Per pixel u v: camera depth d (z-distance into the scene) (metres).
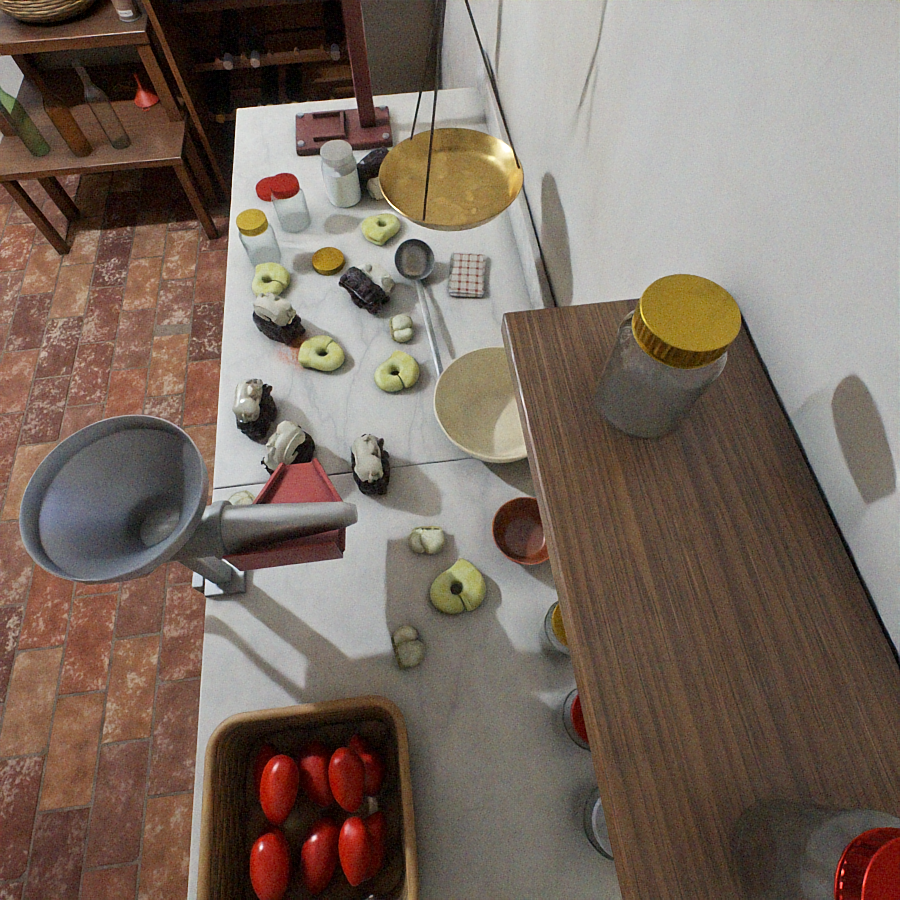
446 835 0.756
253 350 1.118
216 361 2.183
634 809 0.318
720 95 0.471
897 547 0.346
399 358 1.073
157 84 2.084
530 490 0.976
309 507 0.723
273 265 1.183
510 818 0.763
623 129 0.668
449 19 2.001
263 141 1.404
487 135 0.962
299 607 0.893
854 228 0.350
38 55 2.344
